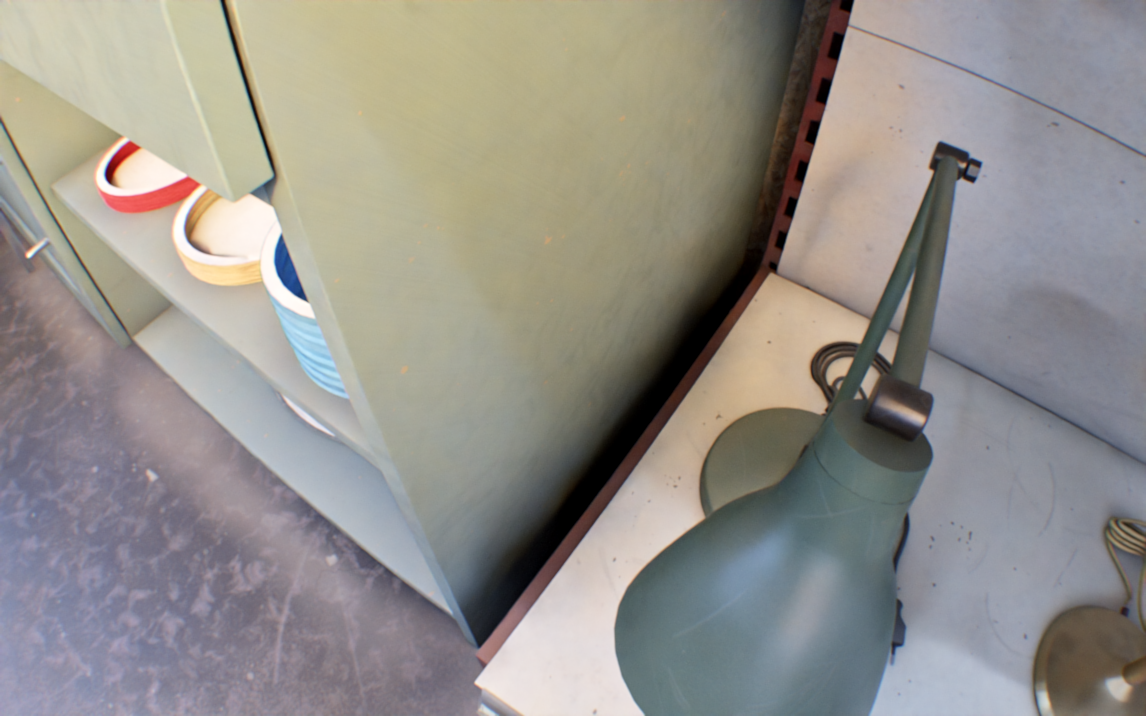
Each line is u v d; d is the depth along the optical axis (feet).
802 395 2.185
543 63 0.972
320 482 2.232
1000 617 1.667
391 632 2.204
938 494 1.940
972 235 1.957
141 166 2.030
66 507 2.396
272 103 0.601
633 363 2.171
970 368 2.288
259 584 2.279
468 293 1.105
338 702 2.024
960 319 2.186
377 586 2.314
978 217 1.905
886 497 0.807
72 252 2.219
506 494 1.706
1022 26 1.455
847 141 2.022
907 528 1.847
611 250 1.564
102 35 0.565
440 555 1.508
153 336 2.636
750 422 2.026
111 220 1.845
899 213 2.077
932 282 0.984
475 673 2.128
